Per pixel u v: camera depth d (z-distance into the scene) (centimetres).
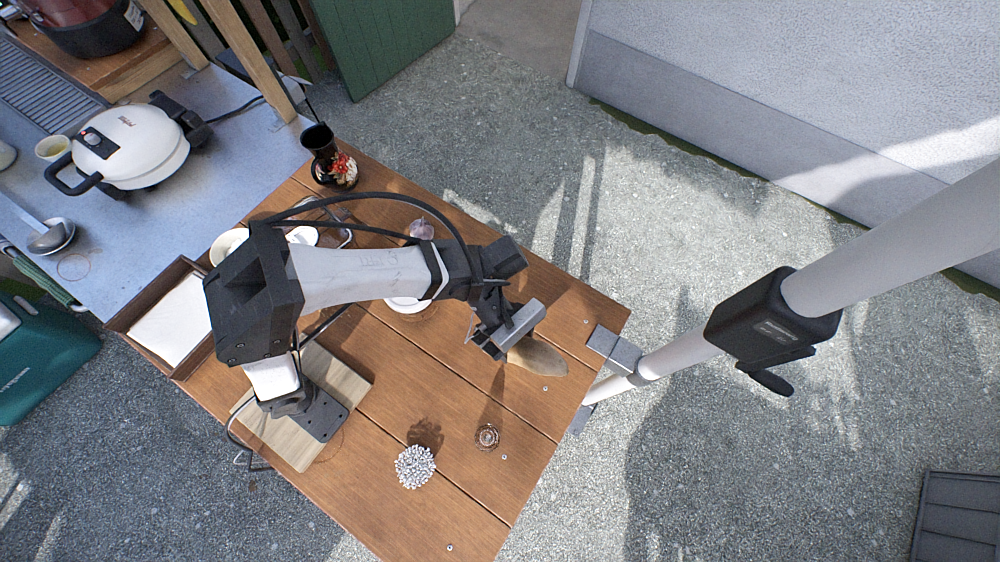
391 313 79.5
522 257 56.3
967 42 128.7
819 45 151.1
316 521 139.1
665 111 209.2
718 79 182.0
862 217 193.5
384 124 216.3
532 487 67.3
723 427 155.3
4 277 150.7
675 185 203.7
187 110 90.7
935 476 145.3
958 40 129.4
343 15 184.2
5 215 86.7
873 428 156.4
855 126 165.5
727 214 197.0
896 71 144.3
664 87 199.0
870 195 183.2
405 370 74.9
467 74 234.0
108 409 152.7
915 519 143.7
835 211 199.0
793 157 189.7
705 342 51.3
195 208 88.5
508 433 70.7
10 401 143.1
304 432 68.7
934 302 179.7
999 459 152.8
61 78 101.9
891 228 27.2
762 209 198.8
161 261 83.0
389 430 70.5
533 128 217.6
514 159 208.3
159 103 90.3
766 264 185.8
